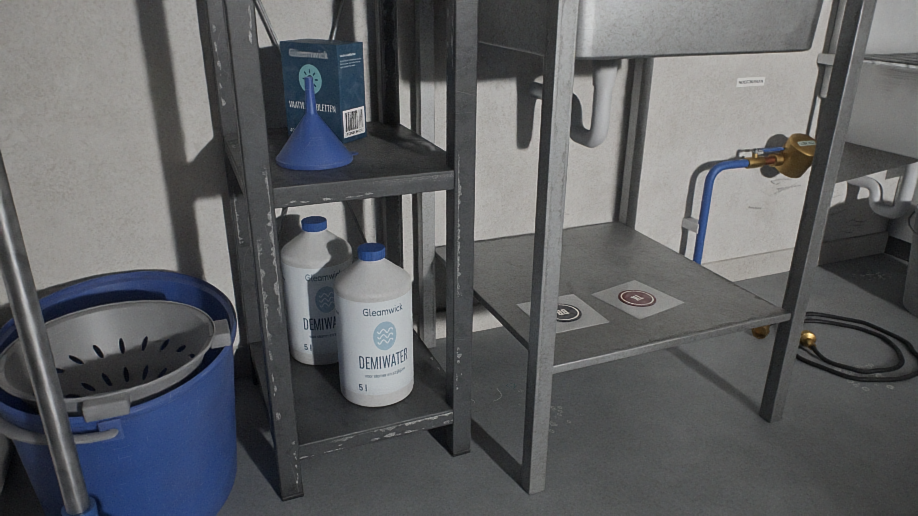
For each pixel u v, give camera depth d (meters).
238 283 1.370
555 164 0.905
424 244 1.451
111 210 1.229
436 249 1.480
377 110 1.353
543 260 0.955
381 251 1.108
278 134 1.212
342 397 1.193
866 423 1.307
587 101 1.533
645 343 1.108
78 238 1.224
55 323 1.020
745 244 1.895
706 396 1.385
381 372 1.138
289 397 1.030
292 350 1.302
